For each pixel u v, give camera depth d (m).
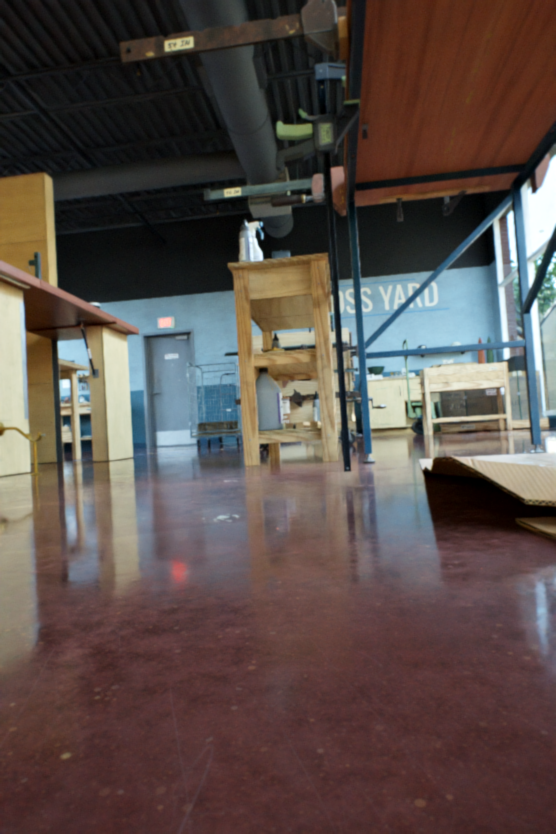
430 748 0.224
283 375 3.059
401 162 1.778
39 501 1.336
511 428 5.696
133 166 6.217
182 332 9.458
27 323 3.799
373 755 0.222
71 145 6.017
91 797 0.206
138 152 7.352
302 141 7.330
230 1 3.699
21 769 0.227
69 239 9.784
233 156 6.061
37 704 0.284
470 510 0.808
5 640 0.381
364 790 0.201
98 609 0.439
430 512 0.813
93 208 8.933
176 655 0.336
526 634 0.335
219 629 0.377
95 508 1.121
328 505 0.954
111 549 0.682
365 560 0.546
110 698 0.285
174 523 0.859
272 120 6.793
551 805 0.187
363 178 1.876
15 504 1.300
